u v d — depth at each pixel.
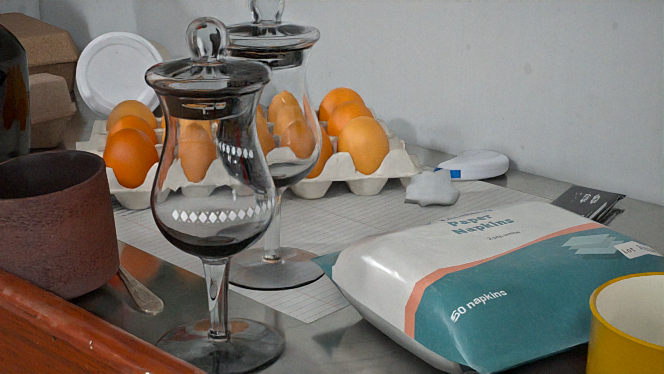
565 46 0.860
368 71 1.017
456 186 0.879
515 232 0.623
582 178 0.879
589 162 0.870
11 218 0.621
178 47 1.212
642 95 0.823
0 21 1.251
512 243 0.608
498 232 0.623
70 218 0.629
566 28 0.855
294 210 0.823
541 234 0.622
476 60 0.925
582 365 0.582
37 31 1.189
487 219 0.645
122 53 1.055
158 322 0.634
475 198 0.850
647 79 0.817
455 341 0.536
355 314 0.644
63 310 0.570
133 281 0.674
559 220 0.644
